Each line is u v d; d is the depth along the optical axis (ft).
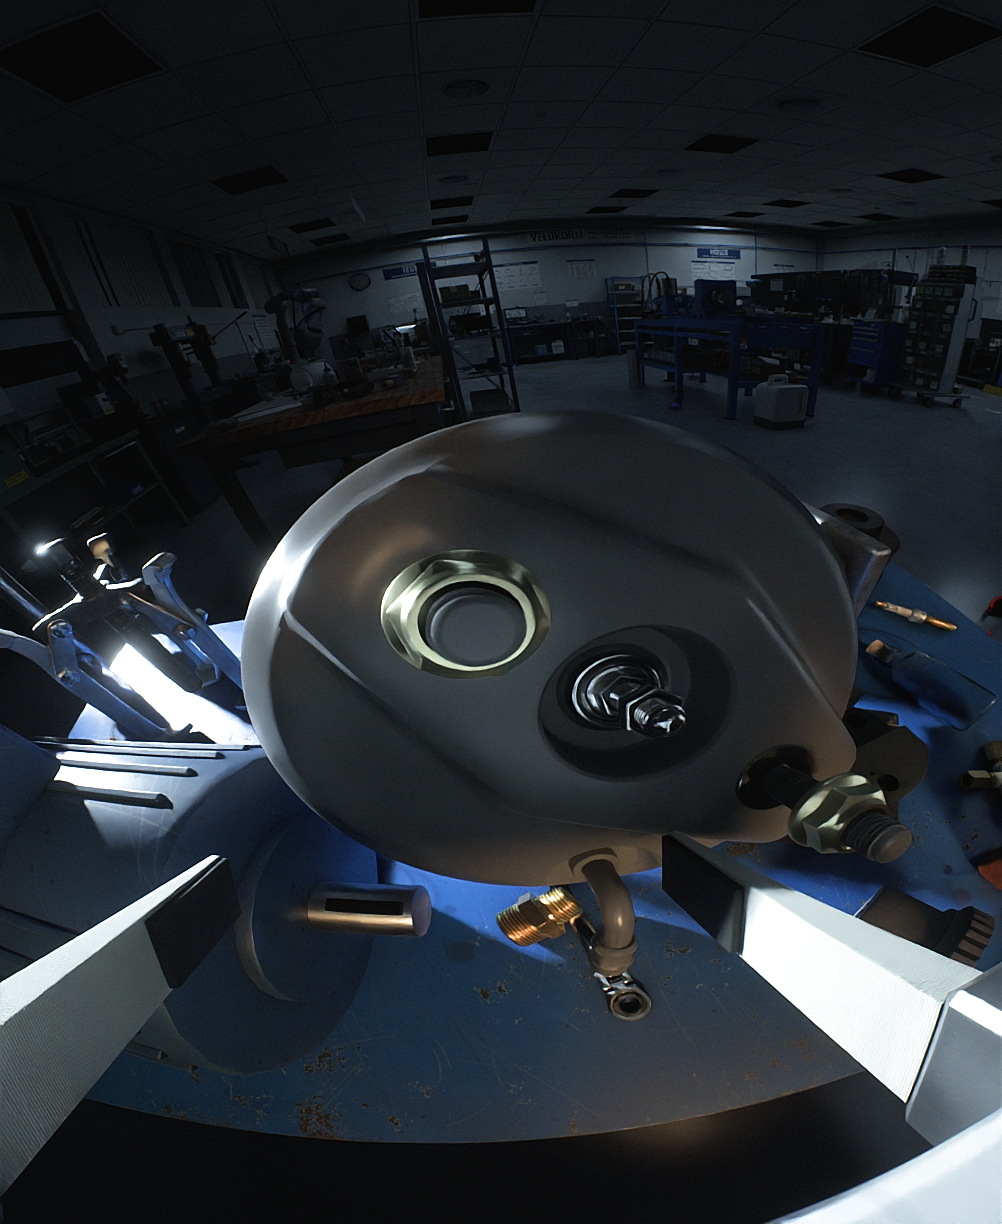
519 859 0.371
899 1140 0.758
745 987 0.486
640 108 6.233
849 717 0.692
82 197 5.662
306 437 3.841
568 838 0.376
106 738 1.086
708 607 0.320
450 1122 0.333
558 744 0.364
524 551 0.296
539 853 0.373
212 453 3.757
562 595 0.302
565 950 0.592
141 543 8.601
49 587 6.617
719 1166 0.860
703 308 9.965
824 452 8.317
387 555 0.282
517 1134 0.314
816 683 0.355
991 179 7.022
